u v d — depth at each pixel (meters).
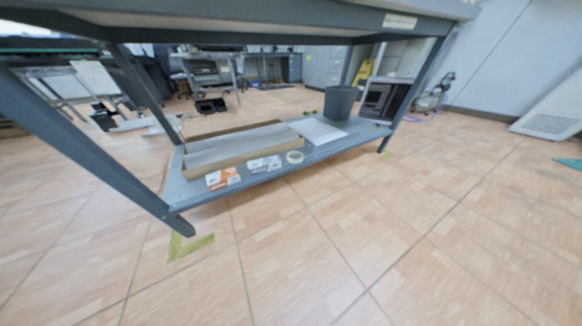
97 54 1.455
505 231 0.605
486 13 1.420
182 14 0.248
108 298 0.464
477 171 0.916
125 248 0.589
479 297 0.444
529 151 1.085
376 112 1.672
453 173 0.907
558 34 1.174
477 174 0.894
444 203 0.726
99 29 0.491
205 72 1.917
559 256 0.526
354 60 2.377
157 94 2.295
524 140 1.221
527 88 1.362
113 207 0.759
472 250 0.550
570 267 0.499
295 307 0.436
